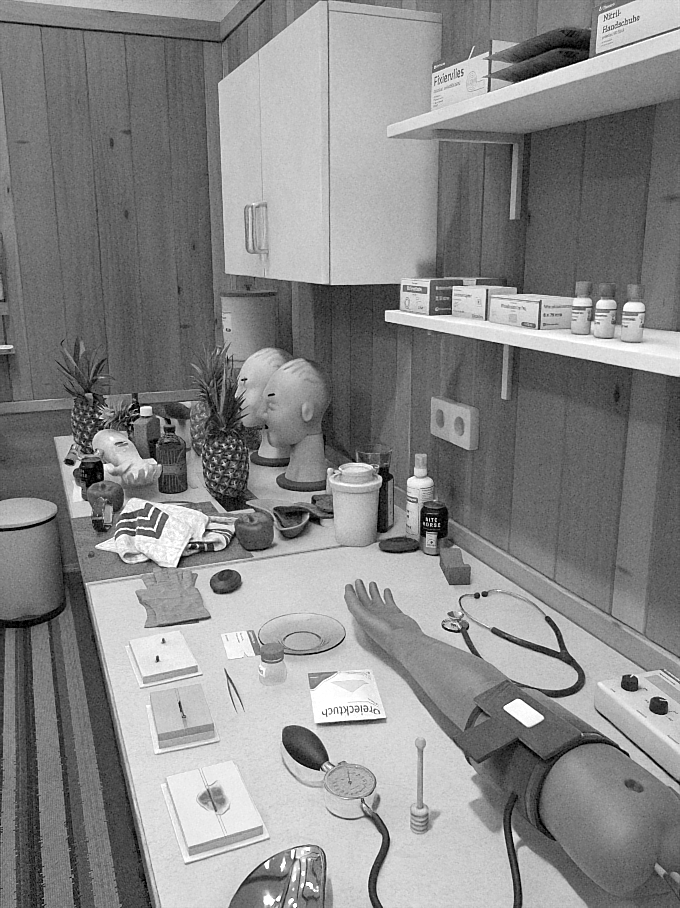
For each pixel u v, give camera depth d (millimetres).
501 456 1498
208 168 3126
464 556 1602
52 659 2666
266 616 1344
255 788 915
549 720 824
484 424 1543
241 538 1618
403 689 1120
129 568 1546
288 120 1666
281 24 2401
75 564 3268
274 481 2125
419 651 1069
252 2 2618
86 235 3009
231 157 2110
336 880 782
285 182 1722
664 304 1084
